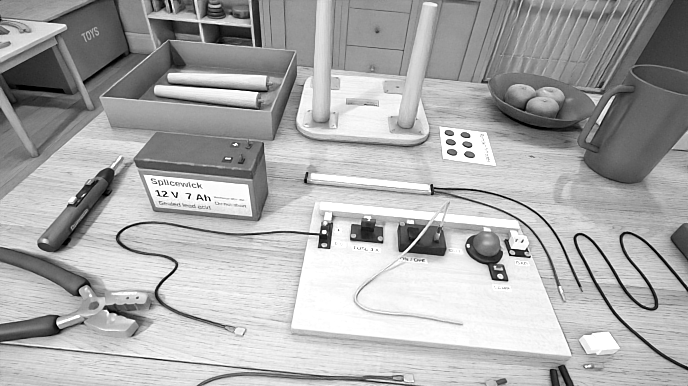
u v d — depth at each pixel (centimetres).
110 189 54.4
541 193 60.6
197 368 36.2
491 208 57.0
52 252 45.3
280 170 60.5
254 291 43.1
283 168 61.0
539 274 47.8
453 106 81.9
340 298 41.8
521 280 45.4
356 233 49.0
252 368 36.6
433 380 36.8
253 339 38.7
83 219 49.7
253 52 85.3
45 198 52.2
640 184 64.4
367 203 55.9
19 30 170.0
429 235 47.9
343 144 67.6
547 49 262.0
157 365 36.1
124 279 43.1
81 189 50.3
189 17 228.2
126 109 64.2
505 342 39.1
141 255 45.9
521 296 43.6
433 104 82.0
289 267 46.0
